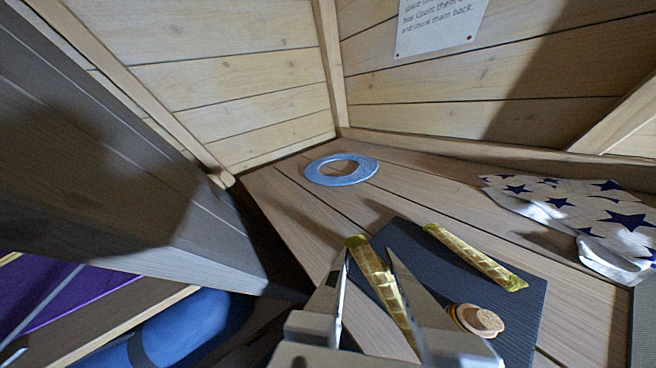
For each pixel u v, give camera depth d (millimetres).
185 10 400
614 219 231
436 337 69
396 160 535
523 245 243
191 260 186
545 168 352
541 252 231
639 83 256
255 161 727
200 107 519
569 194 284
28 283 260
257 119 633
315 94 708
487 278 213
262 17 483
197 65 463
